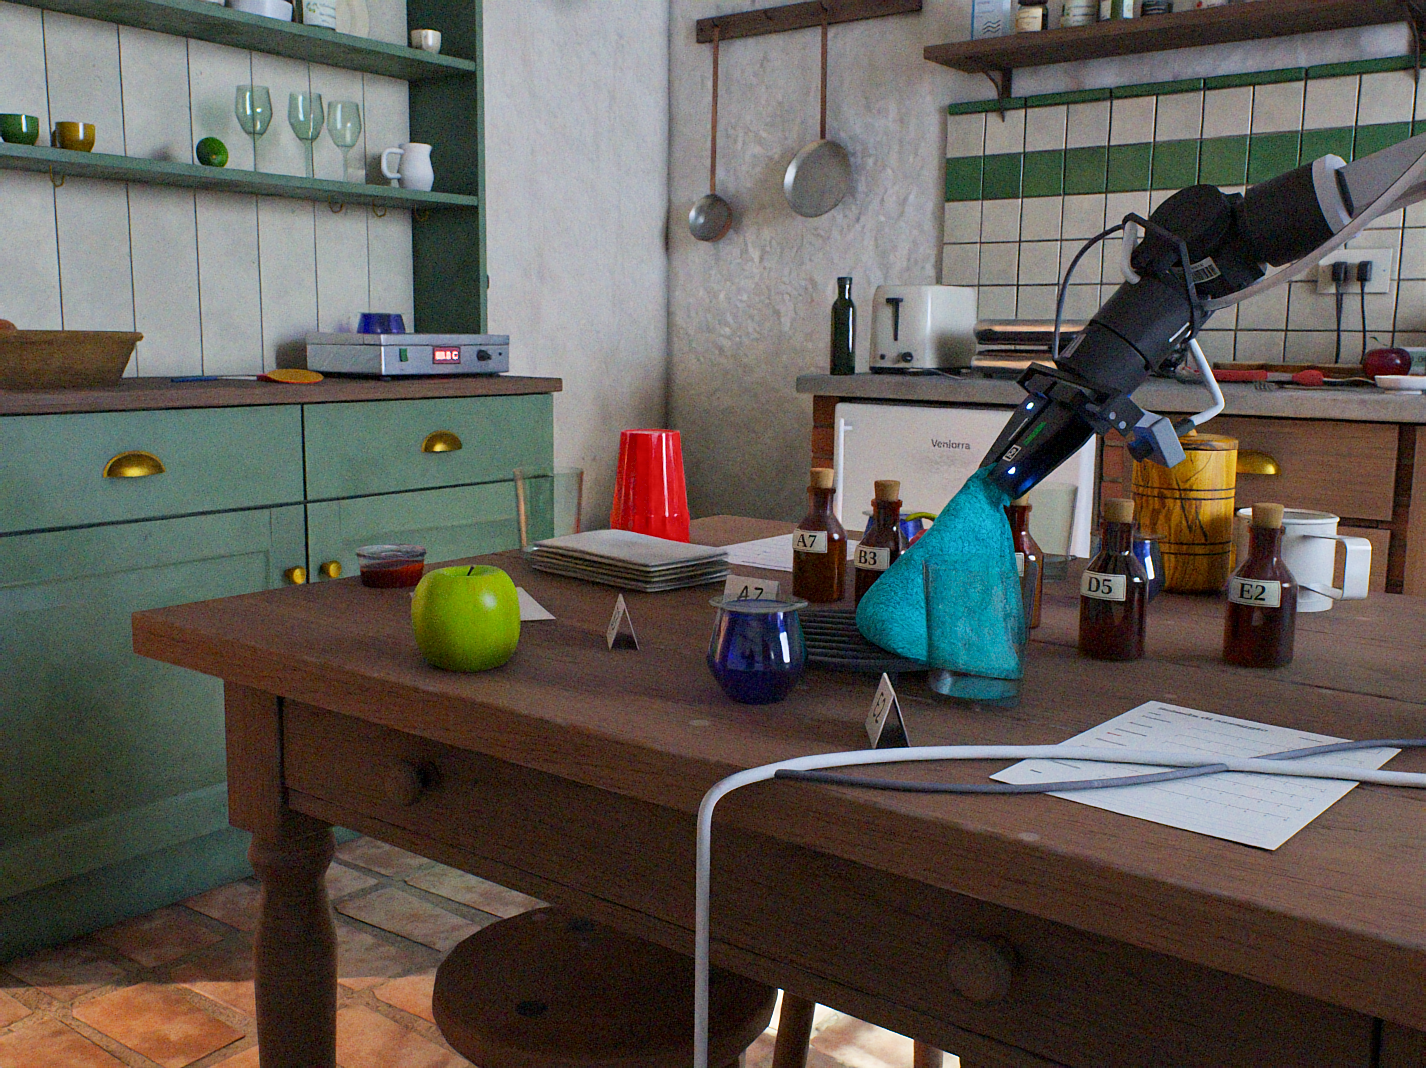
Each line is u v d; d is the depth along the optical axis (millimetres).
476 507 2787
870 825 698
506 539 2864
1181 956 605
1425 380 2235
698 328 3803
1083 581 1005
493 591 935
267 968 1154
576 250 3556
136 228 2597
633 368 3778
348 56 2791
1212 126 2893
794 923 803
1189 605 1206
